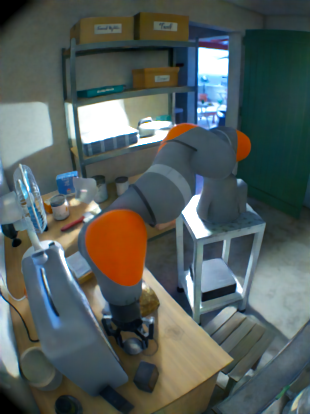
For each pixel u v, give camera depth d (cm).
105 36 121.0
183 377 51.4
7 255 83.2
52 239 95.5
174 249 225.4
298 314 161.4
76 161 183.5
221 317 114.8
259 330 107.1
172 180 55.8
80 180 125.9
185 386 49.1
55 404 35.2
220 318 114.3
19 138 141.5
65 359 31.1
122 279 45.7
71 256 81.0
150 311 66.8
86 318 37.1
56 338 32.1
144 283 70.7
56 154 168.9
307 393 47.8
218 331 107.6
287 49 195.0
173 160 59.6
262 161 277.7
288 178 258.1
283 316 161.2
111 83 172.1
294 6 167.3
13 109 128.0
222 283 150.9
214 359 56.3
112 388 40.5
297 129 227.5
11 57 106.3
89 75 156.8
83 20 104.6
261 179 288.3
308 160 230.8
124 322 53.5
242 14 210.6
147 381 43.4
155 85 167.2
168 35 146.6
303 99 208.3
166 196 54.6
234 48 240.8
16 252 85.7
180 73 398.1
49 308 37.2
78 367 33.9
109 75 167.5
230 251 224.2
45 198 126.1
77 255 82.7
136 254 46.1
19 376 38.3
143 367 46.5
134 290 48.6
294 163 245.4
